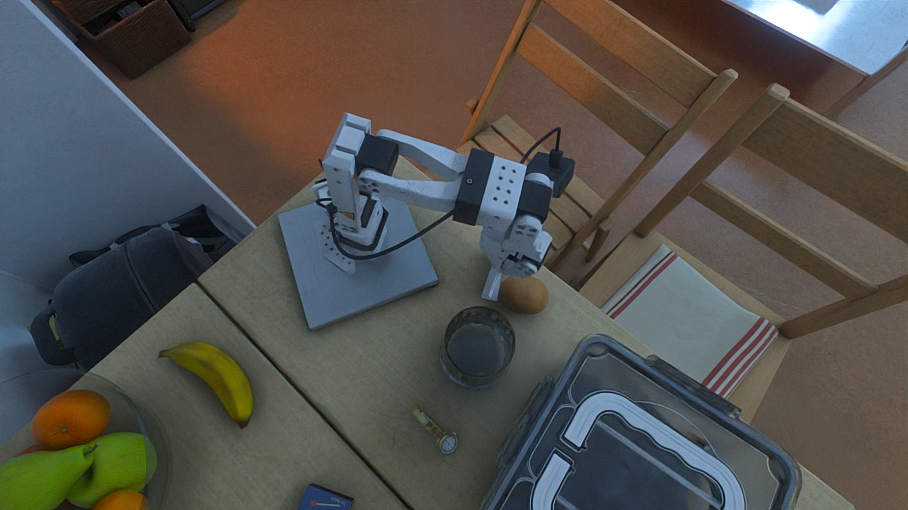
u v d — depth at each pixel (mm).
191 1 1690
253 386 522
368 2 1834
